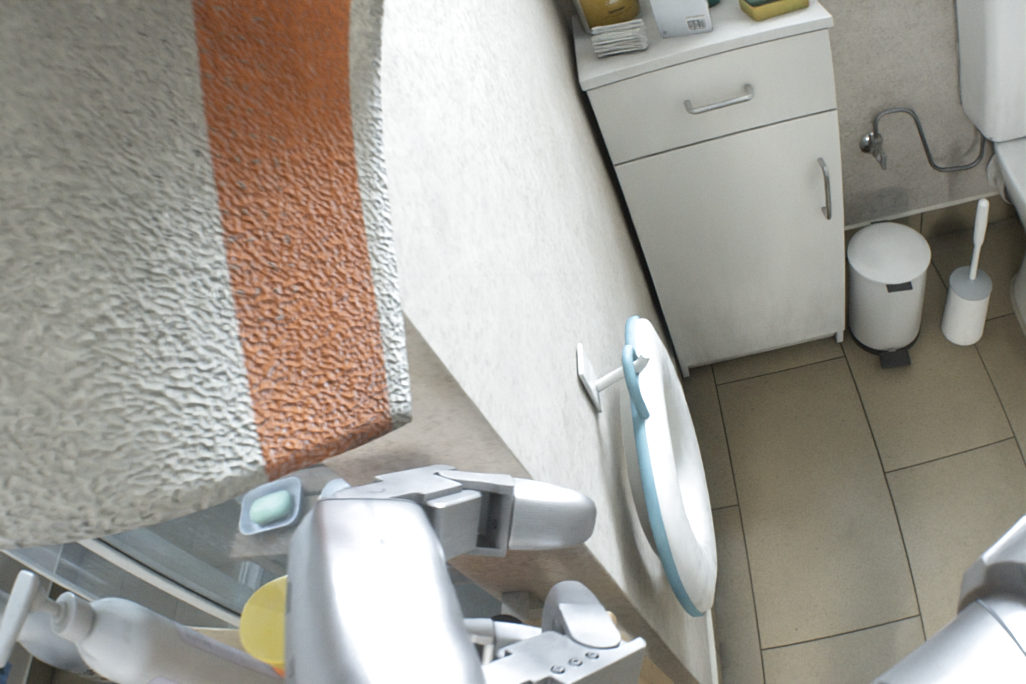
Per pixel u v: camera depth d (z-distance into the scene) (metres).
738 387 1.409
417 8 0.333
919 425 1.177
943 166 1.290
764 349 1.433
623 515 0.540
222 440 0.150
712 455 1.330
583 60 0.949
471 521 0.203
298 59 0.179
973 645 0.081
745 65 0.877
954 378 1.202
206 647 0.387
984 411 1.128
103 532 0.122
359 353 0.201
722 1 0.929
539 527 0.213
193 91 0.147
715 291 1.239
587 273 0.640
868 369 1.305
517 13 0.632
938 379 1.218
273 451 0.167
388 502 0.170
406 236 0.258
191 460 0.141
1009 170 1.002
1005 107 0.973
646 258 1.178
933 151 1.263
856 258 1.192
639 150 1.001
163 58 0.137
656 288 1.237
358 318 0.201
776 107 0.927
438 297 0.275
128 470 0.127
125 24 0.124
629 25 0.896
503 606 0.471
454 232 0.311
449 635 0.127
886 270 1.142
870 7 1.029
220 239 0.154
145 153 0.131
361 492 0.183
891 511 1.098
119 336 0.124
